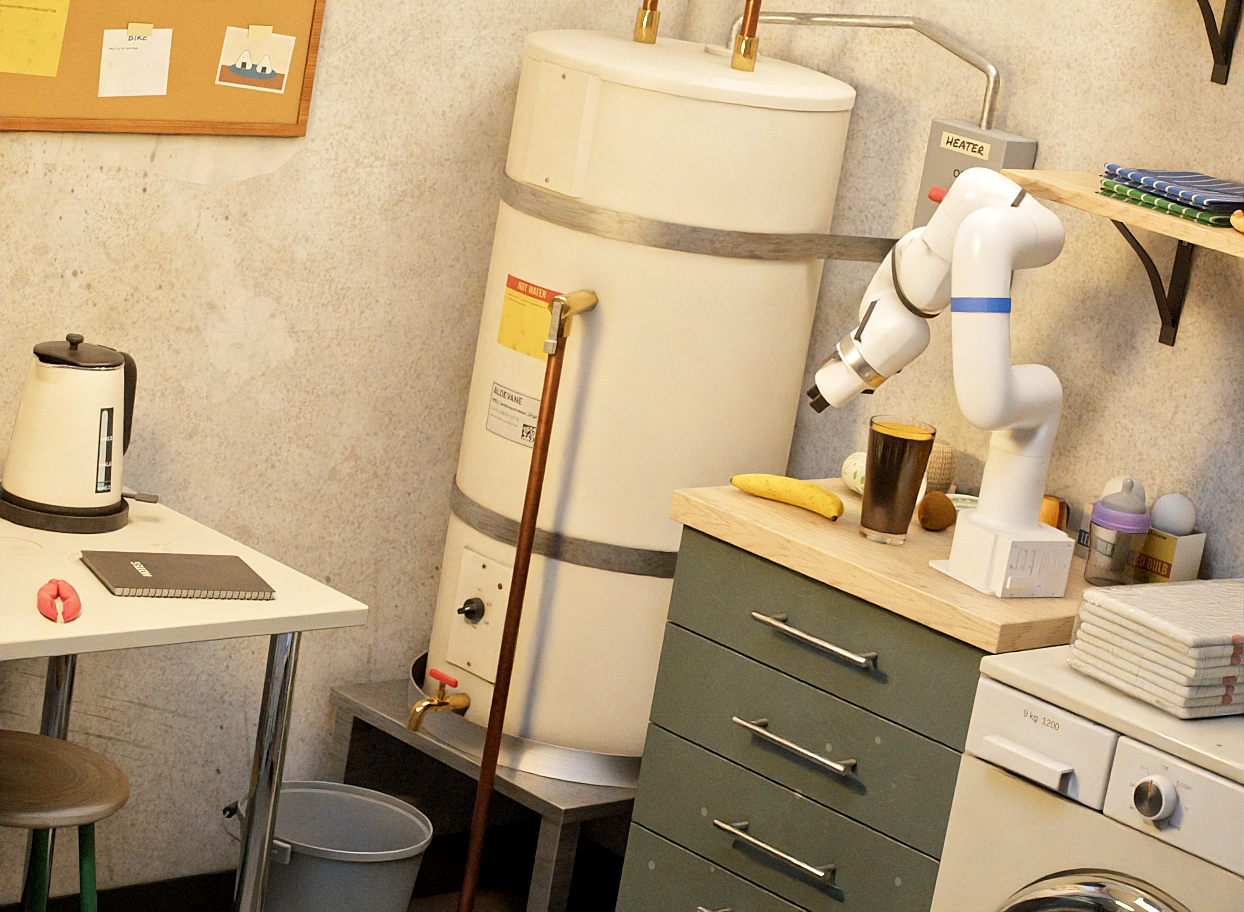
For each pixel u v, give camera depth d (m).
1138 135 4.449
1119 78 4.466
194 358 4.587
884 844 4.211
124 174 4.413
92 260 4.418
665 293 4.516
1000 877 3.936
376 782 5.069
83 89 4.312
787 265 4.583
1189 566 4.338
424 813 5.160
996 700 3.922
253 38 4.479
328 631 4.910
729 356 4.566
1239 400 4.353
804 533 4.293
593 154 4.500
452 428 4.964
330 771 4.928
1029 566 4.148
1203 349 4.391
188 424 4.614
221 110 4.479
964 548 4.182
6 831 4.596
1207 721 3.822
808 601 4.285
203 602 4.005
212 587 4.031
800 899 4.322
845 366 4.285
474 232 4.880
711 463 4.603
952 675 4.116
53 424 4.178
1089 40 4.499
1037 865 3.894
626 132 4.475
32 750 4.251
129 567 4.054
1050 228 4.118
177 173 4.473
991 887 3.947
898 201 4.763
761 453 4.662
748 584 4.361
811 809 4.300
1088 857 3.839
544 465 4.510
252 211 4.582
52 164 4.328
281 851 4.539
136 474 4.575
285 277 4.658
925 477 4.500
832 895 4.280
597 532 4.598
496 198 4.891
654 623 4.641
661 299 4.518
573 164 4.509
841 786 4.260
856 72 4.807
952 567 4.205
